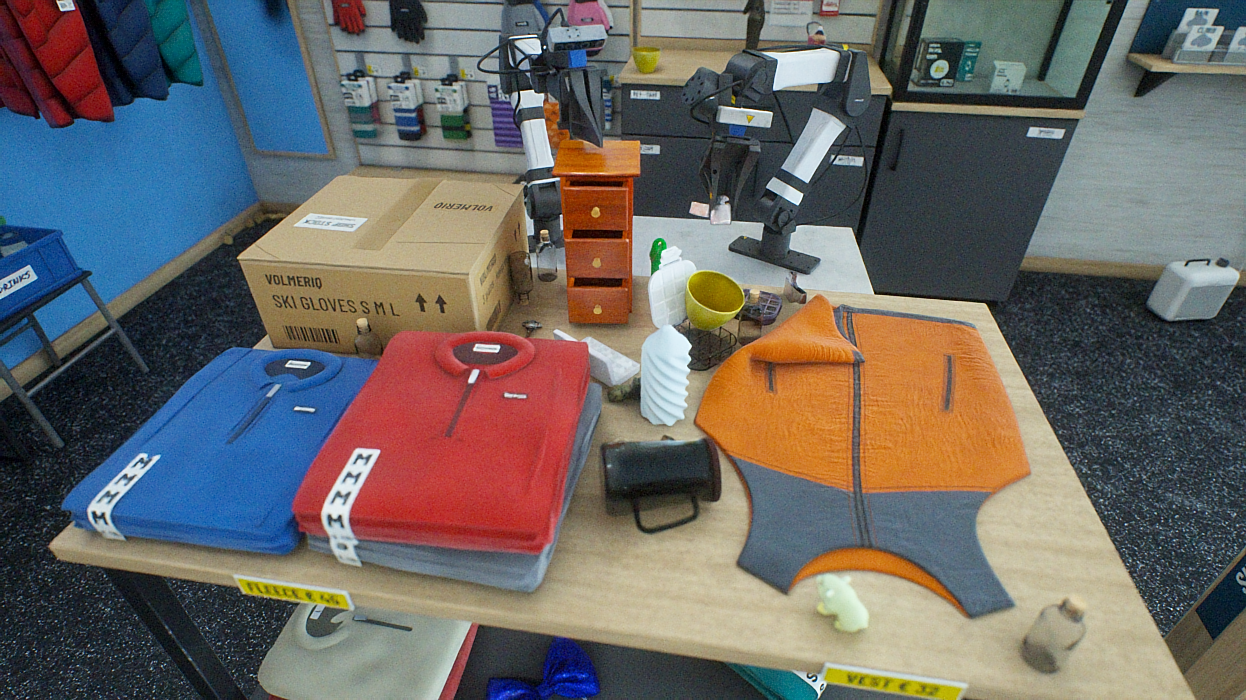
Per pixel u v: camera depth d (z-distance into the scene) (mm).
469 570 723
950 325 1165
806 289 1280
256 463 829
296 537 779
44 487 1891
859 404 996
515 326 1176
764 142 2332
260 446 852
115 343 2459
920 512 830
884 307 1228
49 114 1880
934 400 1004
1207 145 2518
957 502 843
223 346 2445
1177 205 2663
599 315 1146
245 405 918
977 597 734
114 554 787
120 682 1440
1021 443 931
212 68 2962
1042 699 660
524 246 1288
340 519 695
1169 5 2273
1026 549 794
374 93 2860
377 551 742
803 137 1349
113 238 2556
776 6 2452
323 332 1086
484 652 1217
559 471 742
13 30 1748
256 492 794
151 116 2673
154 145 2700
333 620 1158
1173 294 2509
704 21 2523
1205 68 2213
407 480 726
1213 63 2224
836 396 1011
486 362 888
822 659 684
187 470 817
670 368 908
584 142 1119
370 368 989
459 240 1065
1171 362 2374
